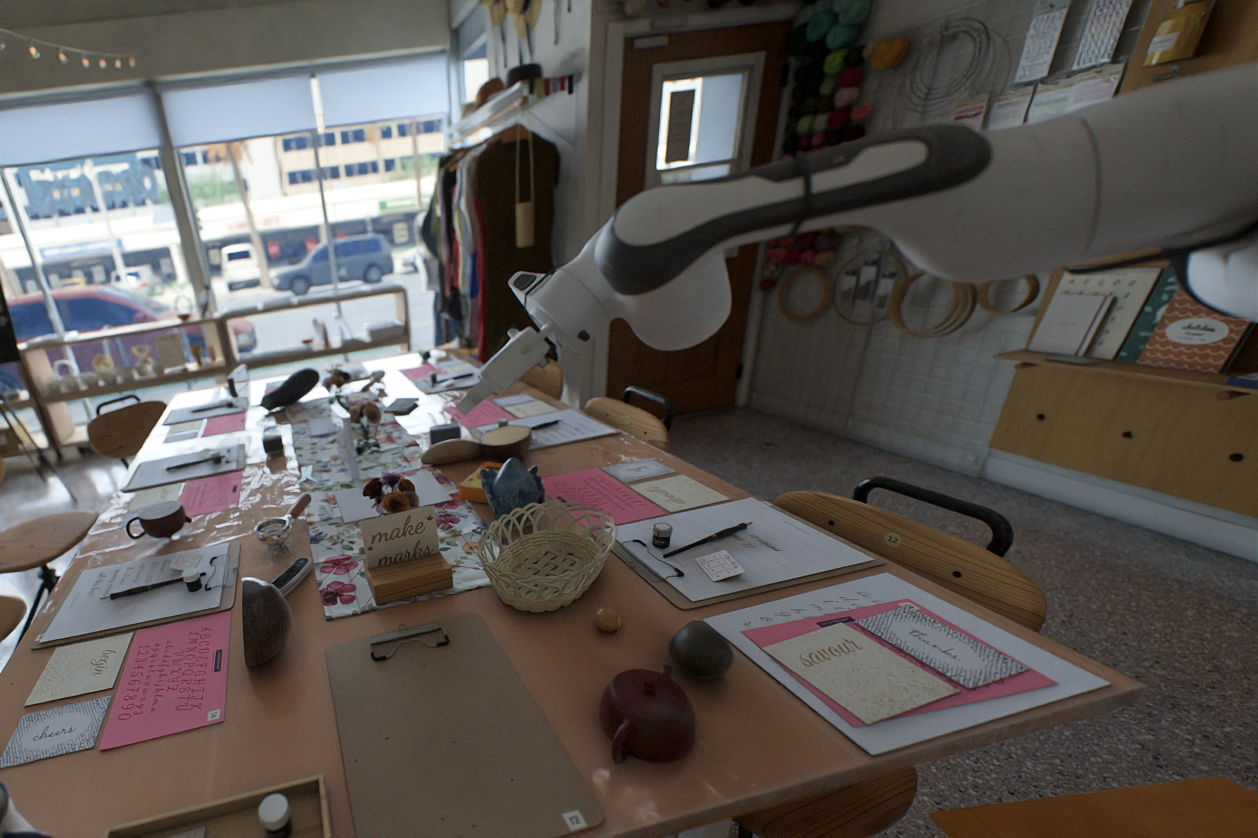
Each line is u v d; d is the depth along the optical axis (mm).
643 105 2708
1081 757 1242
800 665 659
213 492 1419
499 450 1285
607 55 2582
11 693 813
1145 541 1859
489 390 624
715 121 4689
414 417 1774
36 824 608
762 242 3095
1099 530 1942
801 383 3108
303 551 1080
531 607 814
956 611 707
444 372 2278
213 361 4528
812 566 822
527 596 801
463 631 798
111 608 976
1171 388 1773
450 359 2489
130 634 904
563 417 1566
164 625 915
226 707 730
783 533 909
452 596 883
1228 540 1751
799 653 675
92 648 883
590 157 2757
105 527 1313
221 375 4838
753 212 436
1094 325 1880
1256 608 1548
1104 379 1914
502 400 1808
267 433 1648
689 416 3464
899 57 2309
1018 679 604
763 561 849
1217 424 1698
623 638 747
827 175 416
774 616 742
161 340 4457
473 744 622
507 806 551
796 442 2917
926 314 2446
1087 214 371
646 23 2558
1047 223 381
